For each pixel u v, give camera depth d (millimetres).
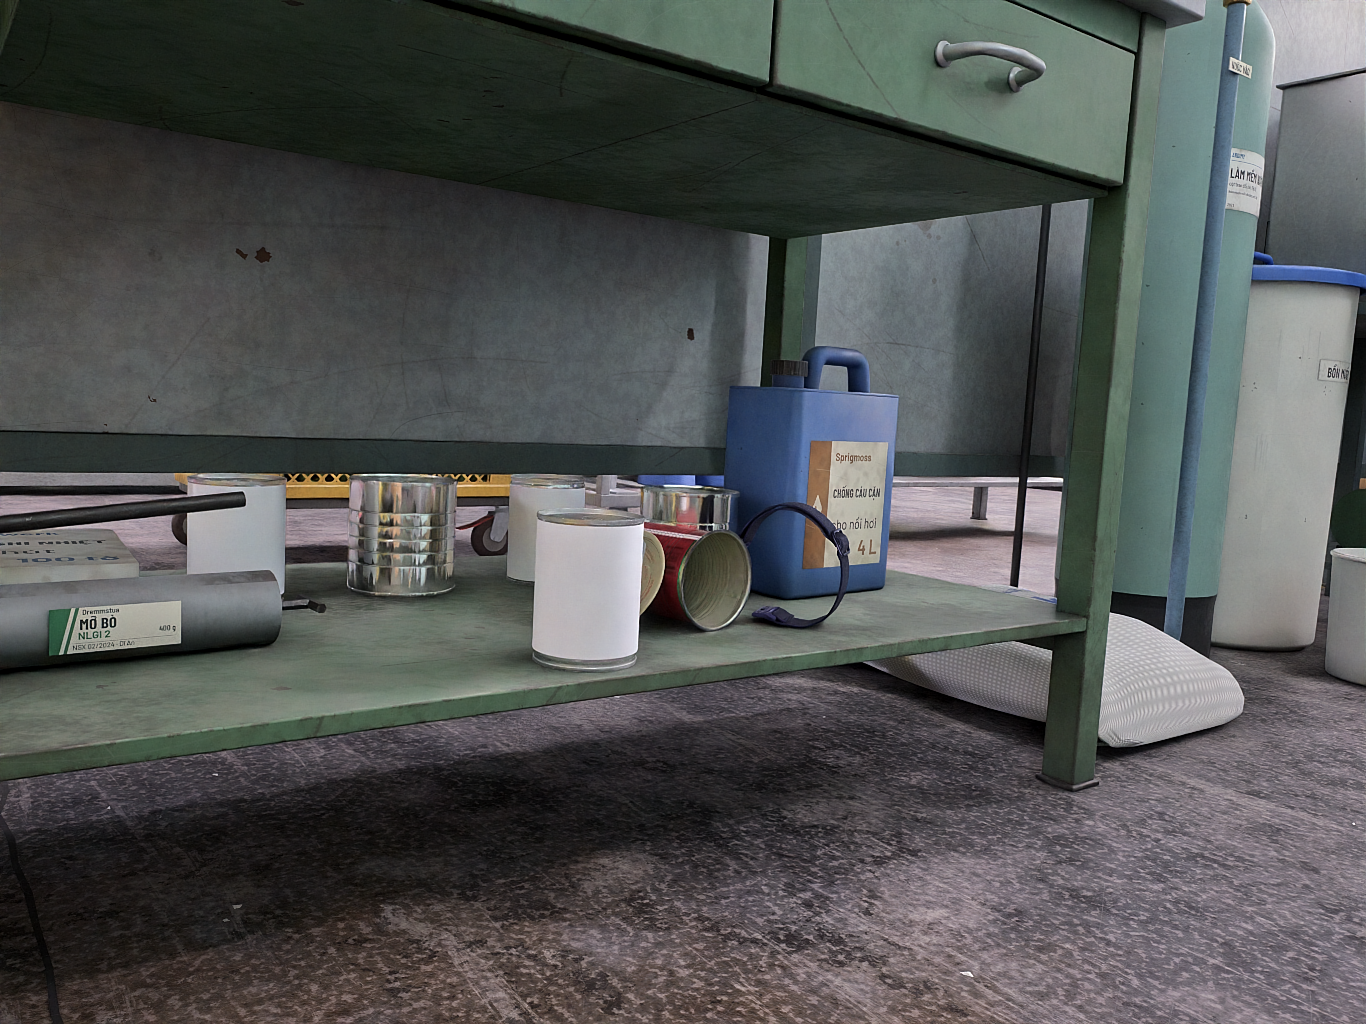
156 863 846
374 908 793
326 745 1142
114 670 717
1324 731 1408
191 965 703
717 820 996
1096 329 1096
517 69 763
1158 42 1066
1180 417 1662
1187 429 1530
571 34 706
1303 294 1824
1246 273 1676
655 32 730
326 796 1002
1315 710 1514
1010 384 1936
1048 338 1985
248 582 784
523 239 1342
